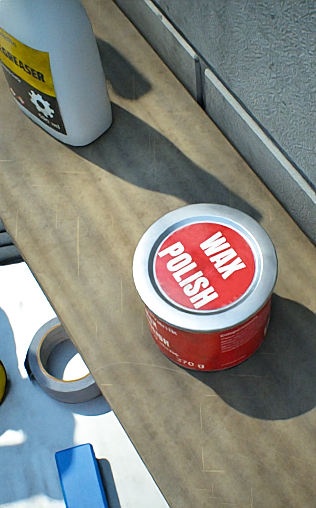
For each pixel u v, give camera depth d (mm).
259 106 579
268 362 567
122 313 594
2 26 588
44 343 1075
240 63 571
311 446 535
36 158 669
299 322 579
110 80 704
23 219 641
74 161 664
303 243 610
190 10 604
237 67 579
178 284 514
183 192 641
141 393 563
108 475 1019
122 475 1017
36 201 648
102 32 733
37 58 584
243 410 551
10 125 688
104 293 603
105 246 623
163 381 566
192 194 640
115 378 570
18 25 570
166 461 538
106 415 1057
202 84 671
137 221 631
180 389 562
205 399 557
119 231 628
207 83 648
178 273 518
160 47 710
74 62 588
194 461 537
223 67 602
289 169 589
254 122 611
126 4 735
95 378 572
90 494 973
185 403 557
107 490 1010
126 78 704
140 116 682
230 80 603
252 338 541
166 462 538
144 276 517
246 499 522
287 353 569
